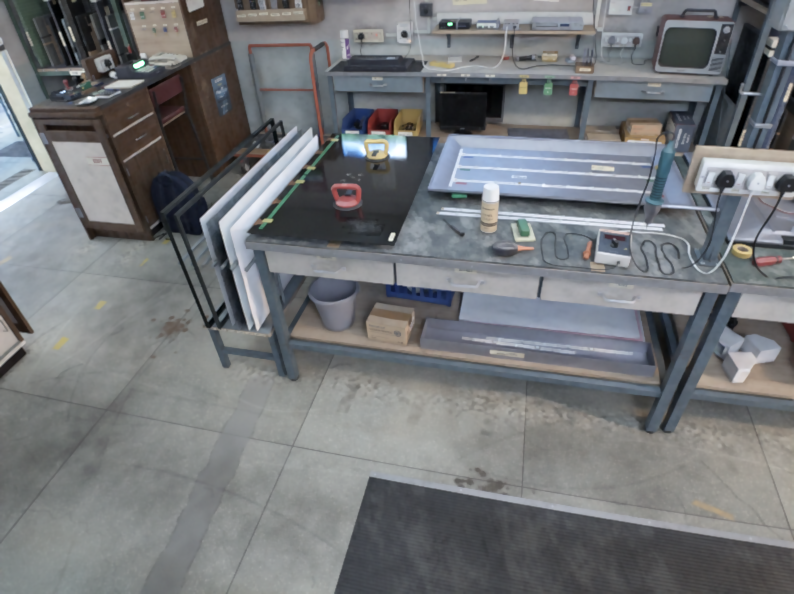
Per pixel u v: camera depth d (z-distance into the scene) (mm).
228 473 1943
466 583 1581
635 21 3246
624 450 1927
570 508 1755
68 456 2035
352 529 1744
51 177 4311
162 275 3031
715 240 1517
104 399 2273
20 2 3661
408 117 3926
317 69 3949
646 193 1884
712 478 1809
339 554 1678
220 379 2336
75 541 1748
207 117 3790
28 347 2579
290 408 2181
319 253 1764
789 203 1733
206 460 1994
